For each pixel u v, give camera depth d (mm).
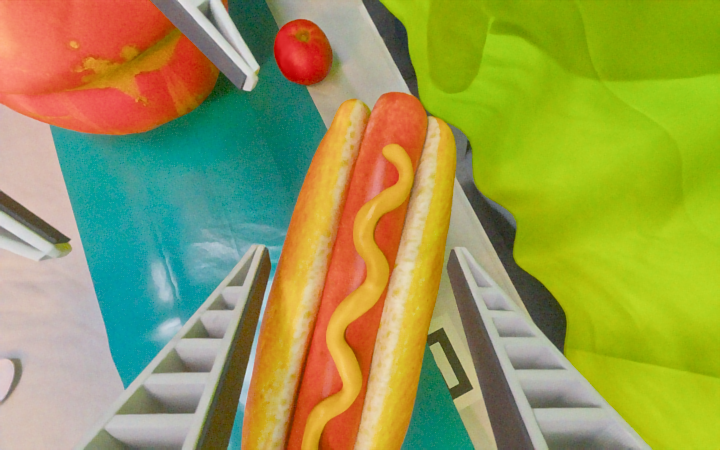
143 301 327
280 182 361
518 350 80
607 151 222
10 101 263
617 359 271
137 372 314
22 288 327
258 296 95
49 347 317
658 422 241
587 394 70
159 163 358
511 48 261
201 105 378
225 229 347
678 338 225
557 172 269
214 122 374
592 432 69
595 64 191
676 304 220
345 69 398
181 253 339
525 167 288
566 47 215
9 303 324
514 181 314
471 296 92
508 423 69
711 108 163
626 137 205
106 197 349
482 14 252
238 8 409
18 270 331
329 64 357
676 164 184
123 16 223
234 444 304
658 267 213
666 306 228
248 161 366
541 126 247
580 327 321
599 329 297
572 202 272
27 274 330
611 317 283
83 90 253
